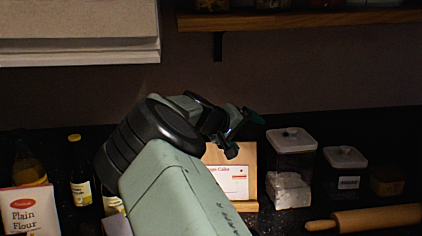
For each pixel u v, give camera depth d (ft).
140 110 1.178
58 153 3.366
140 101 1.227
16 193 2.498
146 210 0.996
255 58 3.327
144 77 3.247
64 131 3.290
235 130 2.652
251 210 3.114
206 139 3.532
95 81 3.200
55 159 3.385
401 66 3.577
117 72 3.196
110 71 3.184
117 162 1.171
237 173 3.186
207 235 0.825
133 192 1.072
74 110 3.278
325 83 3.532
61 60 1.985
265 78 3.420
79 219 3.072
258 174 3.697
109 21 1.863
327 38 3.354
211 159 3.181
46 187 2.531
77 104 3.260
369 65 3.523
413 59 3.565
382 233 2.886
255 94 3.471
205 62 3.273
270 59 3.352
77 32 1.863
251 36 3.241
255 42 3.268
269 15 2.462
